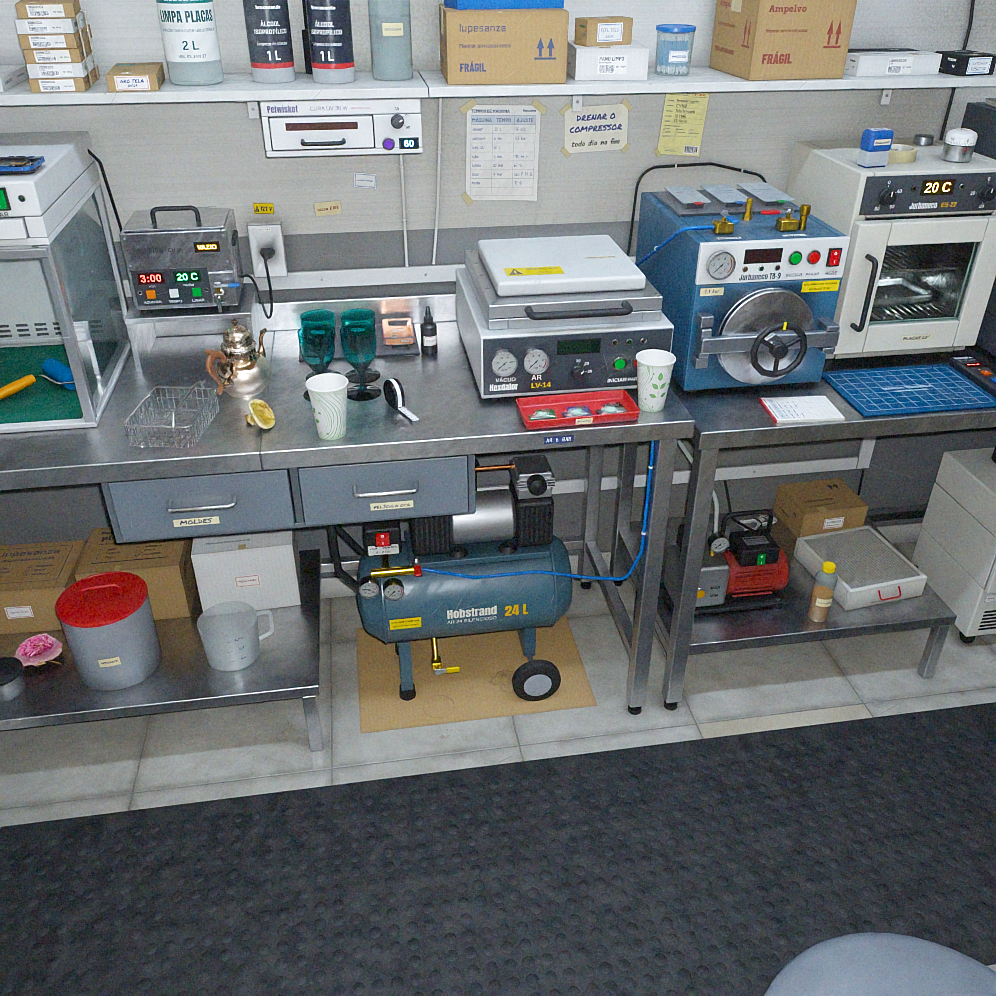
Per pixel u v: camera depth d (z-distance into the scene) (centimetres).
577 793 209.8
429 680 241.0
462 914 184.0
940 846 198.3
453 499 184.6
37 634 224.0
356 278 220.9
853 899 187.5
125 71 173.9
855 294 200.9
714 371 198.1
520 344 183.1
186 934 180.0
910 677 243.4
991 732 226.5
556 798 208.6
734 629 227.4
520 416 184.8
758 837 200.0
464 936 180.0
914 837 200.3
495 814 204.7
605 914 184.2
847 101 219.0
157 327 217.1
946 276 217.0
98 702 204.7
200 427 174.6
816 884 190.3
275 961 175.5
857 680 242.3
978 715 231.4
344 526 258.9
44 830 200.3
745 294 189.1
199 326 218.6
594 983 172.2
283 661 216.5
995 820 204.3
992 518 234.4
